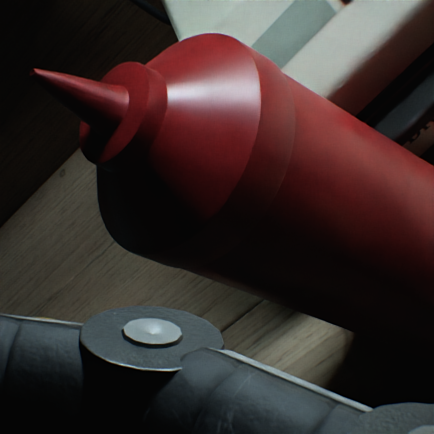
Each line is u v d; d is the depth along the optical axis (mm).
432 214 336
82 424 94
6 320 99
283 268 303
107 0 598
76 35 614
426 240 333
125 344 96
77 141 692
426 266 336
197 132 272
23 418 94
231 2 413
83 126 292
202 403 89
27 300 683
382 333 363
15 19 592
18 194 721
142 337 96
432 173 351
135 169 279
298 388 89
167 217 279
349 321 349
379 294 332
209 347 97
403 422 85
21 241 717
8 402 93
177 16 442
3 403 94
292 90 294
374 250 317
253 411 86
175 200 276
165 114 274
